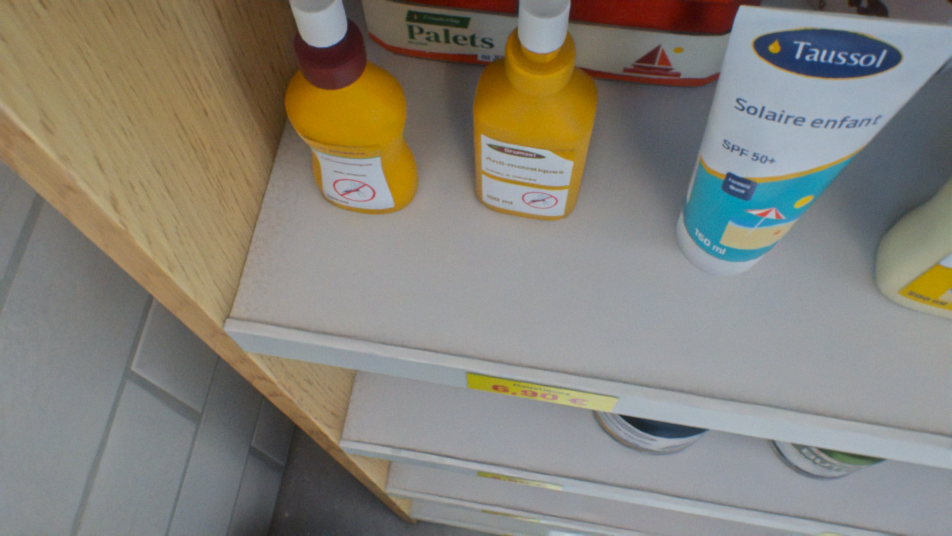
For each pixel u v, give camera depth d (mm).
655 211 415
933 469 682
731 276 402
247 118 383
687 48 407
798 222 412
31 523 700
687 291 400
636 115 434
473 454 691
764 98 287
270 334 391
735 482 680
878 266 395
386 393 709
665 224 412
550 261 406
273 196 420
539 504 986
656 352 389
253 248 410
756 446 690
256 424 1264
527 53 309
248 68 375
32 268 647
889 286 387
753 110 293
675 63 419
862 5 419
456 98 439
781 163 312
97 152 263
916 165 422
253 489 1297
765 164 314
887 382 383
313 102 335
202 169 343
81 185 258
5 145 237
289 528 1423
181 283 340
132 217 292
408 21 418
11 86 218
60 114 241
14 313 634
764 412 375
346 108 334
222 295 386
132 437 860
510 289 401
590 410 702
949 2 368
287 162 427
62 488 740
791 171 315
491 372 383
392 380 713
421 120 434
